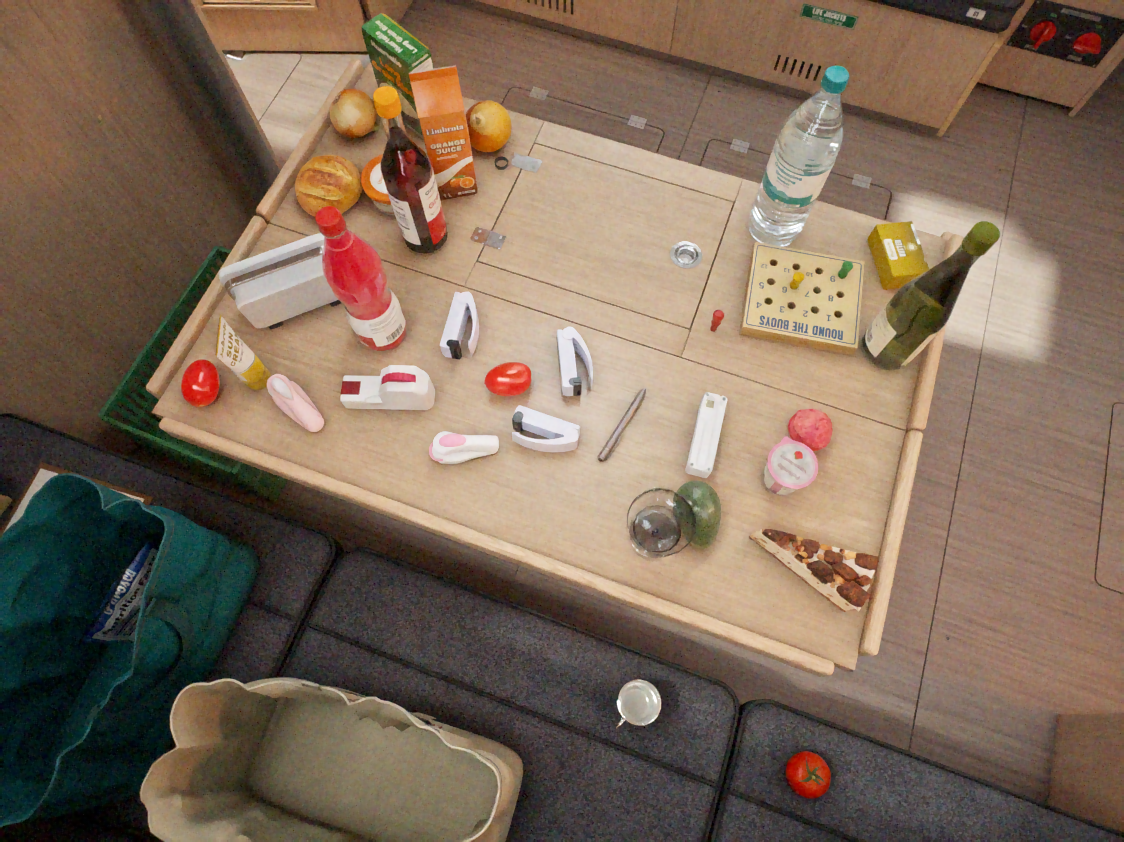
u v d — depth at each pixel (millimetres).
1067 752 1559
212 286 1162
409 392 1046
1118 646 1688
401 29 1159
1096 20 1991
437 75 1053
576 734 1188
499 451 1086
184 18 1404
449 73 1055
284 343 1147
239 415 1103
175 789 940
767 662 1668
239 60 2311
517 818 1138
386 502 1038
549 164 1277
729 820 1151
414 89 1058
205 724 973
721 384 1127
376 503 1038
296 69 2300
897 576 1741
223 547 1148
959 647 1684
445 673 1221
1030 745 1610
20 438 1366
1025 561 1757
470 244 1216
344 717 1191
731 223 1236
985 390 1920
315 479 1049
